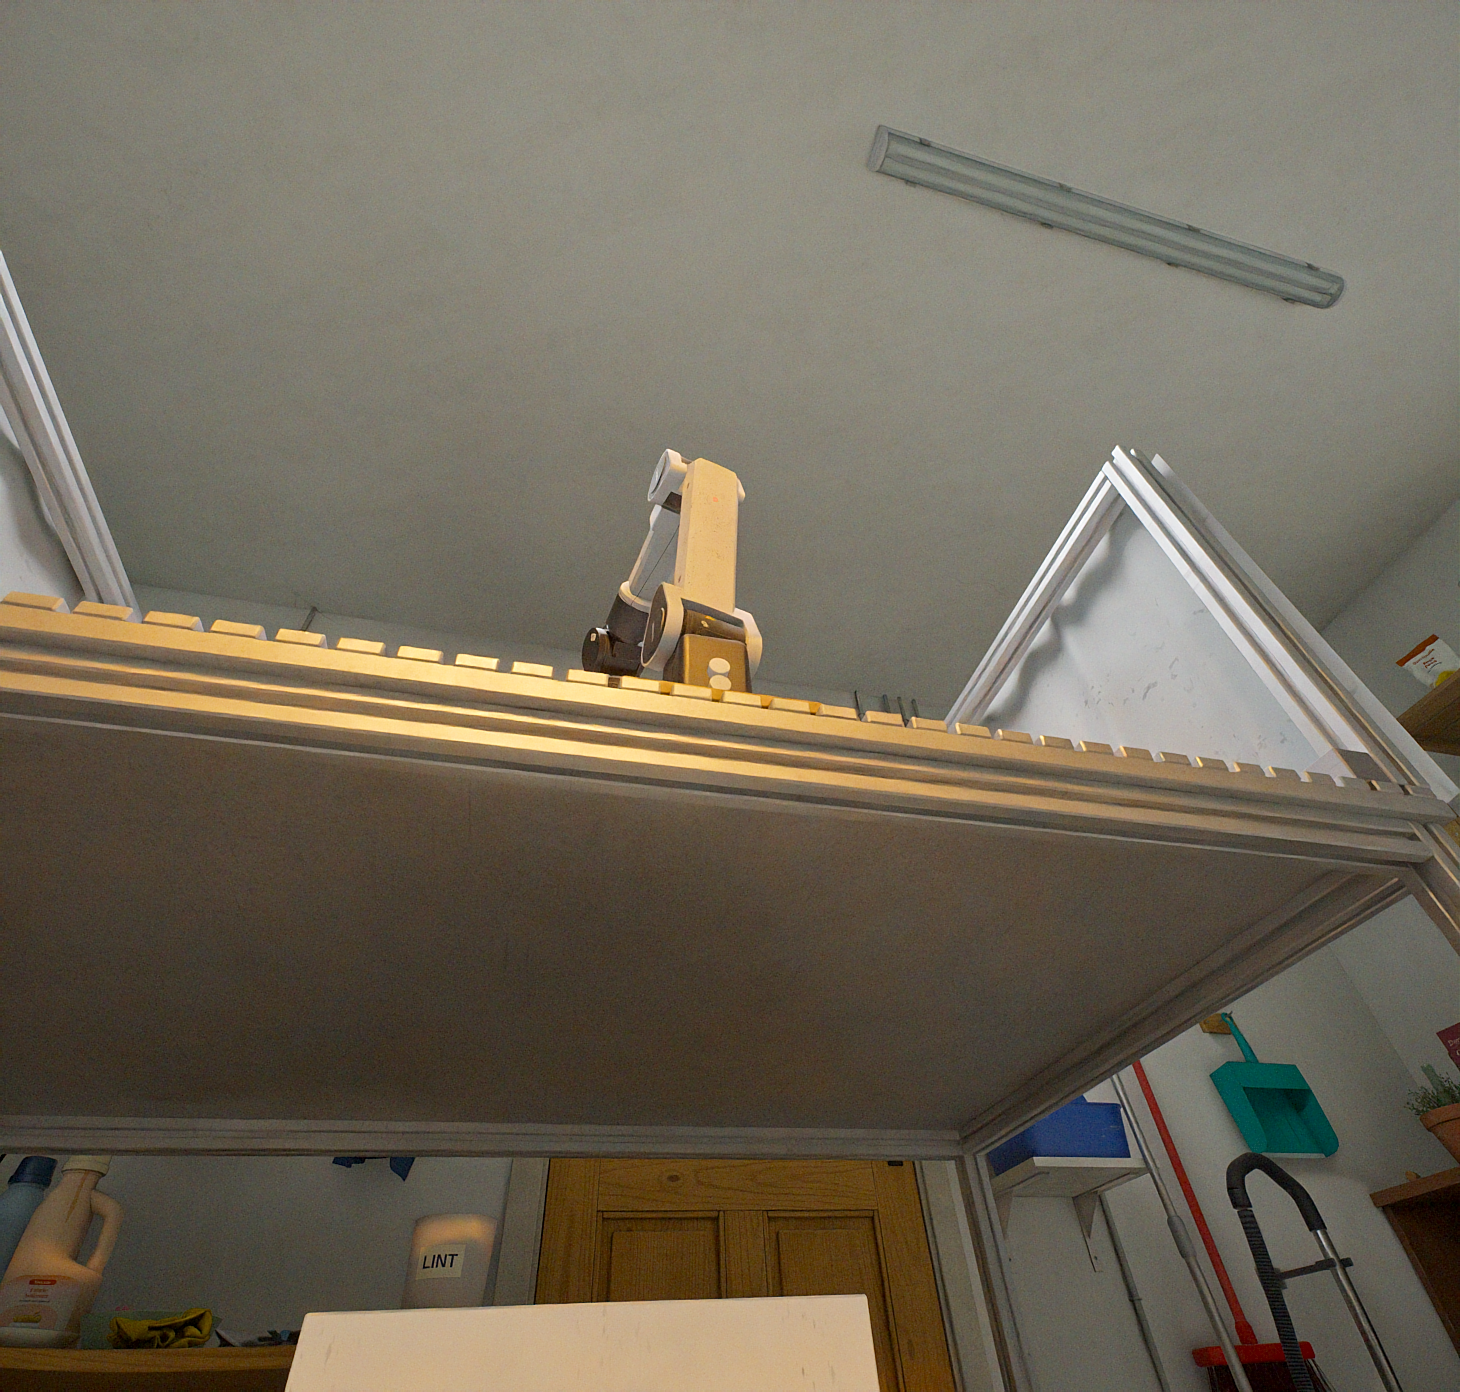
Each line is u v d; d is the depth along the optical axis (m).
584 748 0.477
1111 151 1.719
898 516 2.367
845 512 2.347
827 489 2.287
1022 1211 1.773
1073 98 1.647
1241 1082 2.050
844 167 1.712
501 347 1.946
